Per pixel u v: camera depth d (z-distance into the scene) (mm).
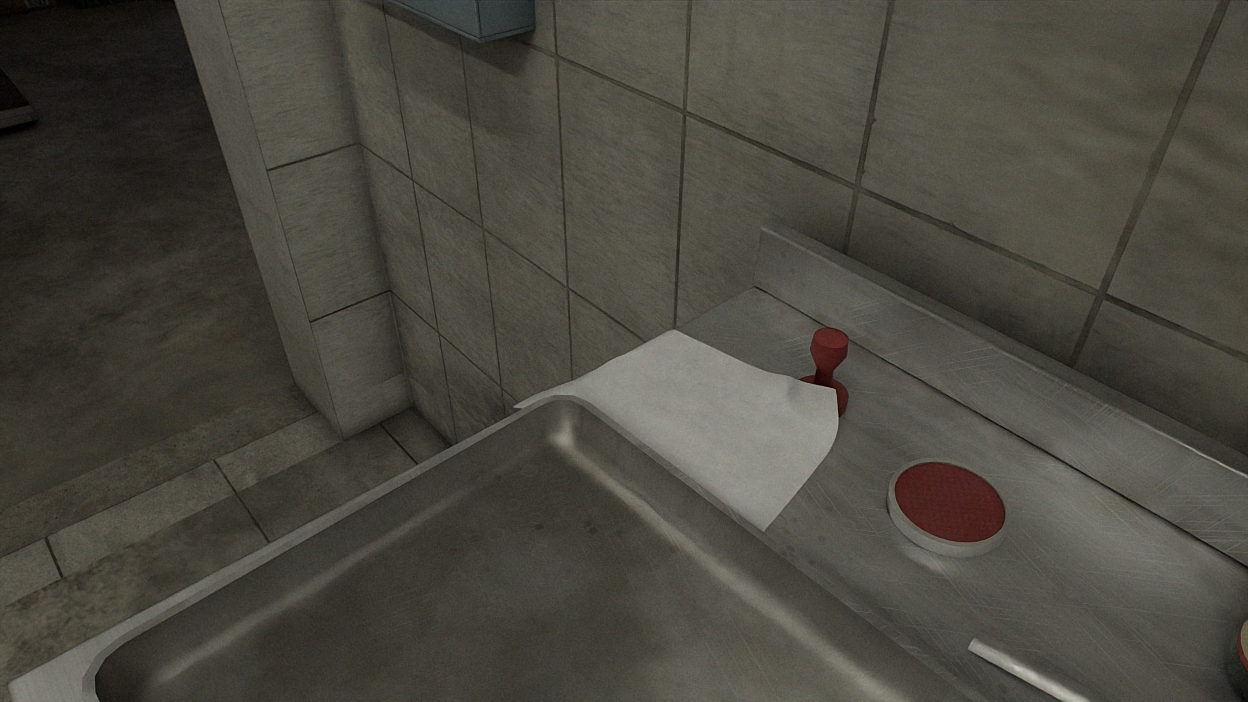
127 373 1892
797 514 541
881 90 626
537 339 1229
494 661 456
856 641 454
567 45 892
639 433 598
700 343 681
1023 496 555
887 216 669
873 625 443
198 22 1315
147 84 3249
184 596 489
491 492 552
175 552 1502
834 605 459
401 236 1469
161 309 2086
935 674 422
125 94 3168
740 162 768
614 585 495
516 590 492
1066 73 522
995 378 593
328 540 494
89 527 1547
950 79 582
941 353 620
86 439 1726
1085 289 569
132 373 1892
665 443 590
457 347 1481
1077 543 525
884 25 603
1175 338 537
